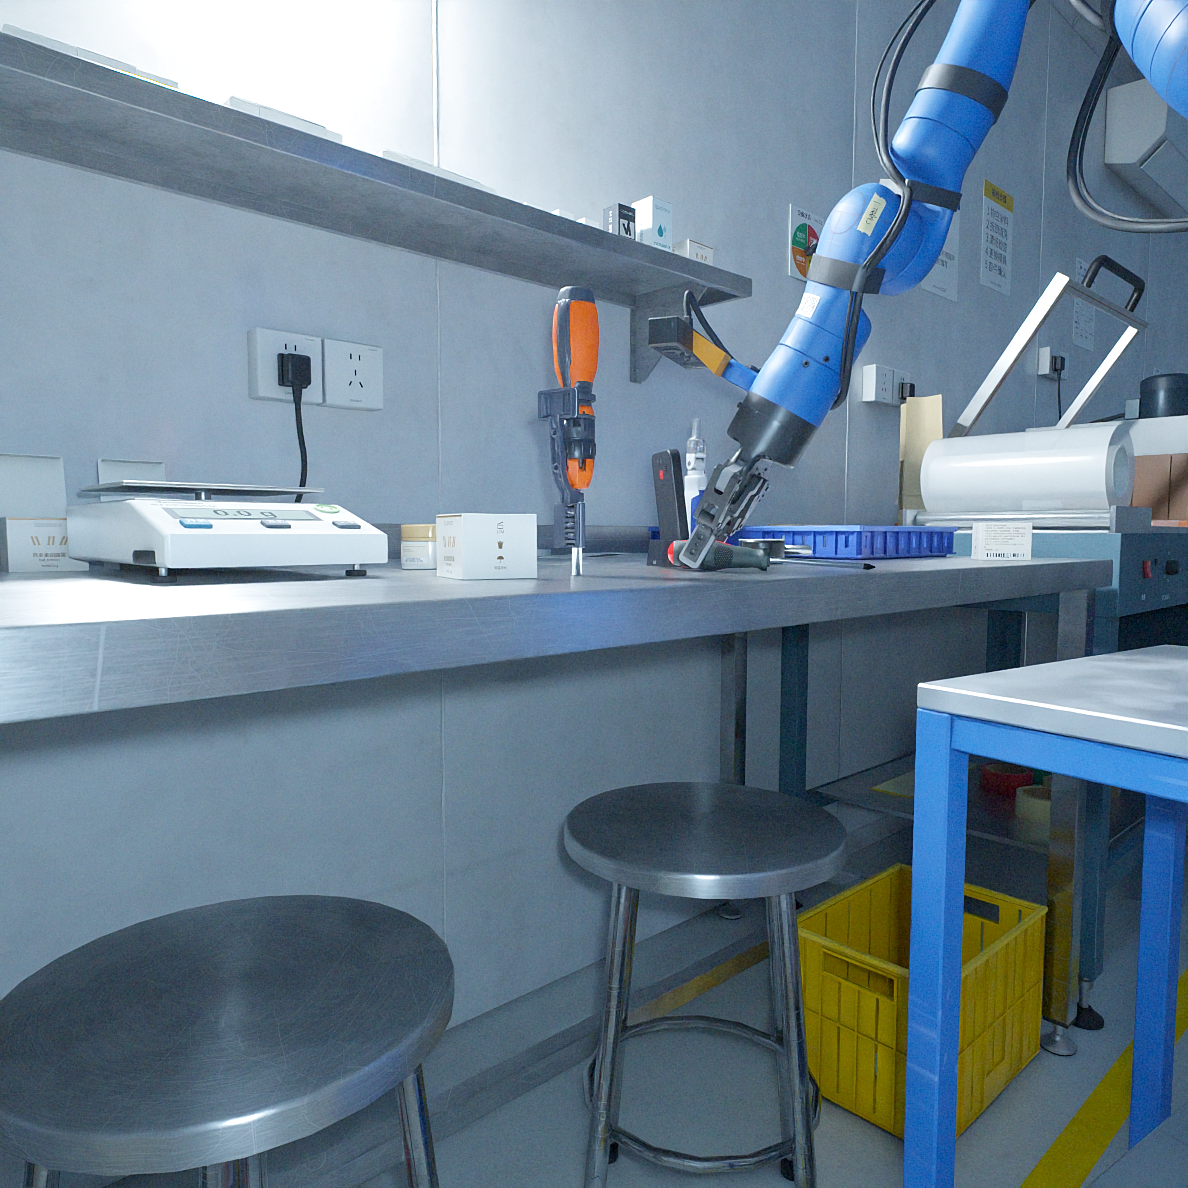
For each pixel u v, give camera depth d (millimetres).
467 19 1299
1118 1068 1277
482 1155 1098
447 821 1354
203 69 1051
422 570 853
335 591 548
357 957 628
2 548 808
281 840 1172
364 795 1254
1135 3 624
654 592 605
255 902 723
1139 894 1895
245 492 802
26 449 949
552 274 1432
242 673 412
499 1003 1446
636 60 1541
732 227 1747
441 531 721
